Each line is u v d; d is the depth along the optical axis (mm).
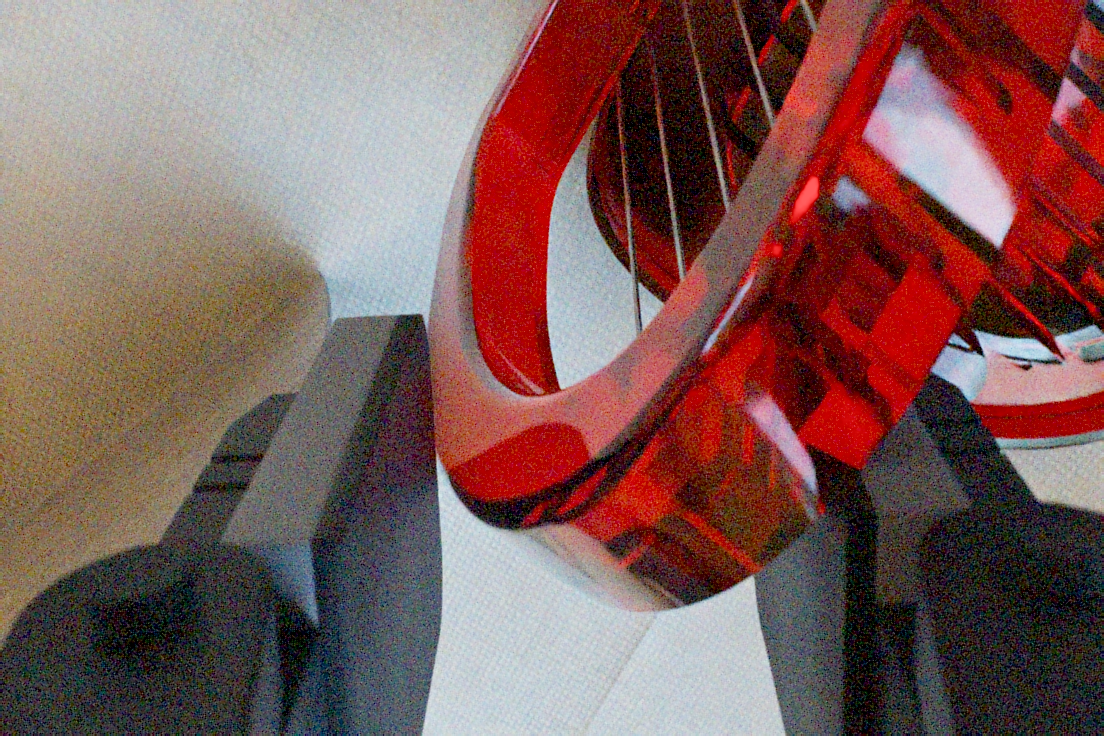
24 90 191
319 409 81
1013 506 58
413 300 203
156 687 52
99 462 212
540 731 239
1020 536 55
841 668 67
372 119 191
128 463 201
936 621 53
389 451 81
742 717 237
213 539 76
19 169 196
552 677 234
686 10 135
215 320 206
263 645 55
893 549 64
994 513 61
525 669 233
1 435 216
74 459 217
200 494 81
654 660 232
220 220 199
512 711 238
